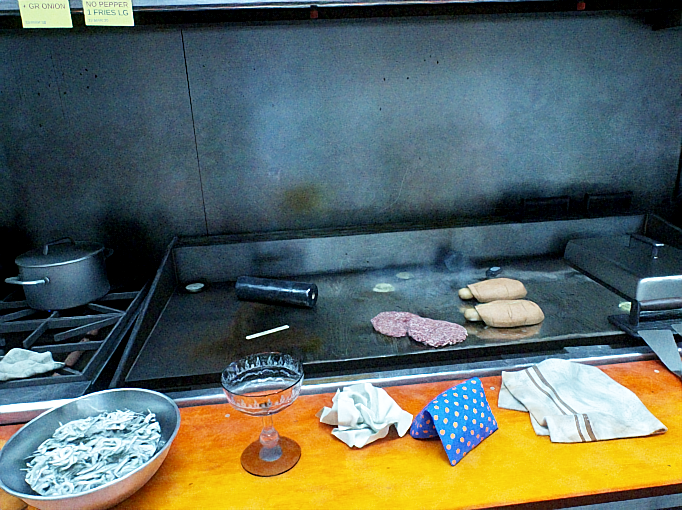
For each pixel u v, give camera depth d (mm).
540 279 1448
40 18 825
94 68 1441
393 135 1592
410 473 750
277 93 1517
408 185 1646
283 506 701
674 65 1626
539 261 1593
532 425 843
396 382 976
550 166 1682
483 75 1567
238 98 1508
